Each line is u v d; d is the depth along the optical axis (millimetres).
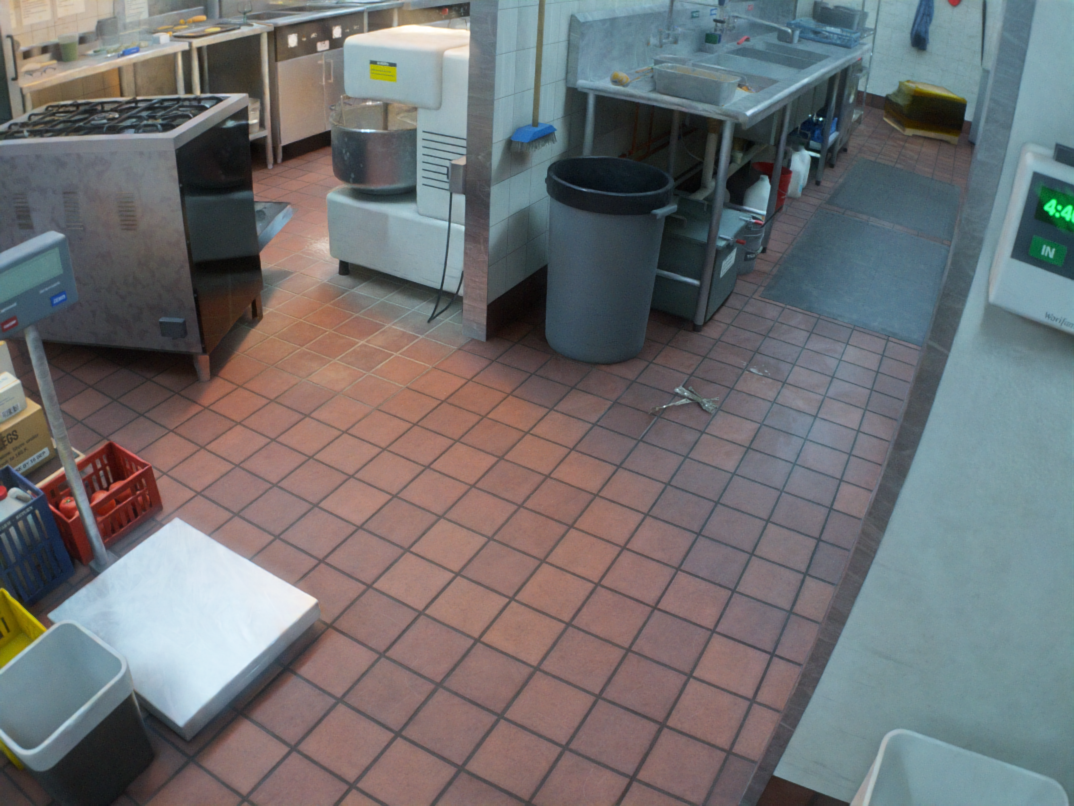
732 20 4203
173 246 2444
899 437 1008
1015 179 762
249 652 1705
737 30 4561
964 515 1009
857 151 6086
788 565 2152
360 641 1862
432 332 3120
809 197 4887
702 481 2446
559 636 1918
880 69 7651
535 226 3144
